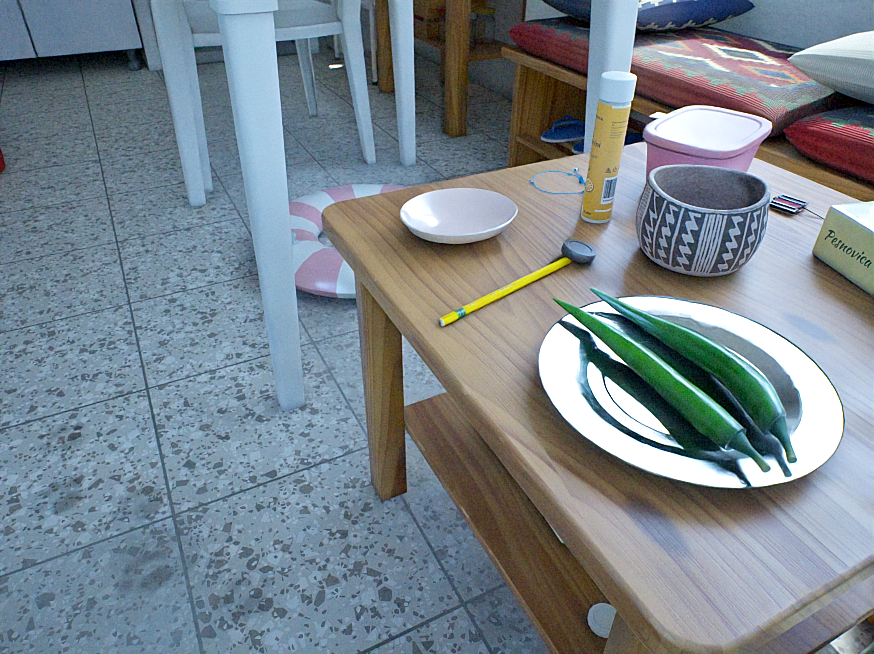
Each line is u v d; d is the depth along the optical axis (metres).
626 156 0.819
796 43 1.442
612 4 0.962
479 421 0.437
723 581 0.329
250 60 0.766
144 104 2.428
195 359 1.173
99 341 1.215
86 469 0.957
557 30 1.510
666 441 0.400
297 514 0.893
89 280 1.393
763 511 0.365
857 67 0.968
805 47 1.426
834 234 0.581
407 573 0.820
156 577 0.812
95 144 2.075
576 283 0.566
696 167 0.600
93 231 1.580
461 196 0.667
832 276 0.579
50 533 0.864
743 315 0.527
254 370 1.148
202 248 1.515
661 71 1.243
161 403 1.076
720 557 0.340
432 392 1.104
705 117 0.724
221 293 1.355
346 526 0.878
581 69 1.442
